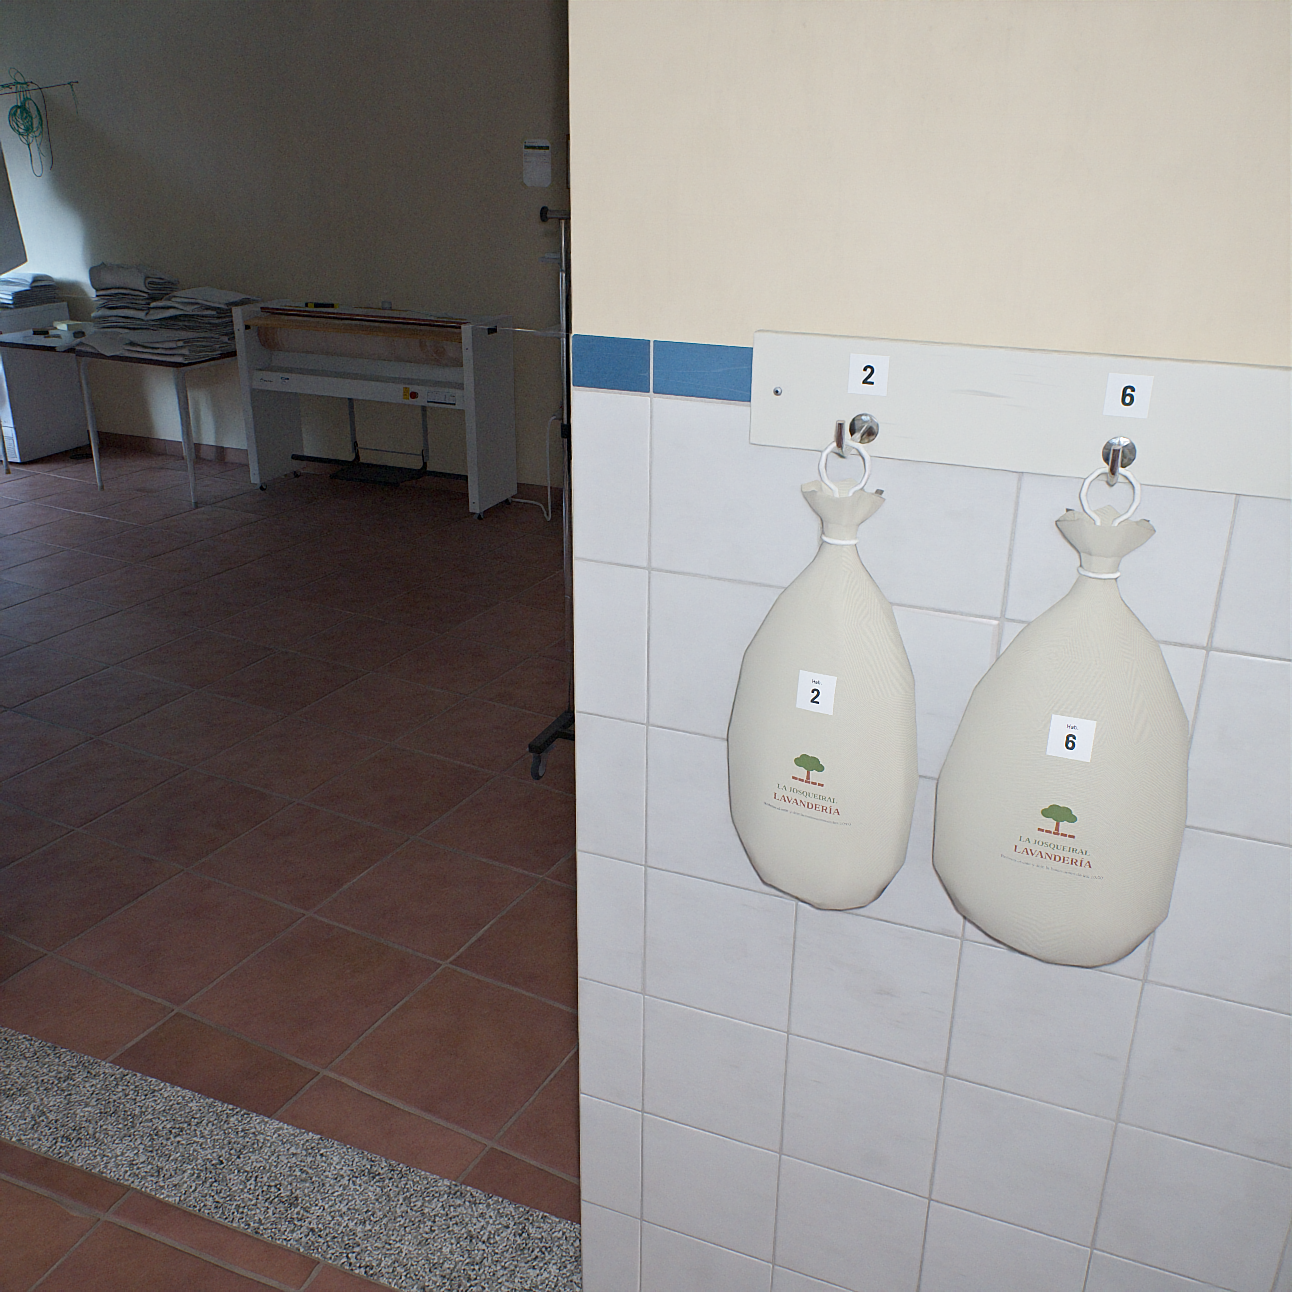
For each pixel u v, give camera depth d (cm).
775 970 162.5
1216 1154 147.6
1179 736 120.9
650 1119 179.9
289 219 664.0
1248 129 111.2
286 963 299.3
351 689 443.8
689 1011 170.2
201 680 449.5
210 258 691.3
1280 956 136.4
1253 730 129.1
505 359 626.7
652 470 144.5
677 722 155.0
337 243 658.1
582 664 157.3
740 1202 178.9
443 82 605.7
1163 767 121.1
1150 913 125.6
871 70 121.1
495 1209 232.2
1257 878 134.3
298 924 313.9
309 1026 278.6
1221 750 131.1
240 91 648.7
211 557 575.4
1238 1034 141.3
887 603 129.8
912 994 155.9
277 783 380.4
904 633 139.8
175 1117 252.7
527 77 589.3
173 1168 240.4
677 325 137.3
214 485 688.4
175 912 318.1
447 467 680.3
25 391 716.5
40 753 396.6
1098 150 116.2
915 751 131.3
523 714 426.5
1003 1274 165.6
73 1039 273.9
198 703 431.8
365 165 636.5
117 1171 239.6
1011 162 119.3
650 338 139.0
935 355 126.1
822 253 128.8
